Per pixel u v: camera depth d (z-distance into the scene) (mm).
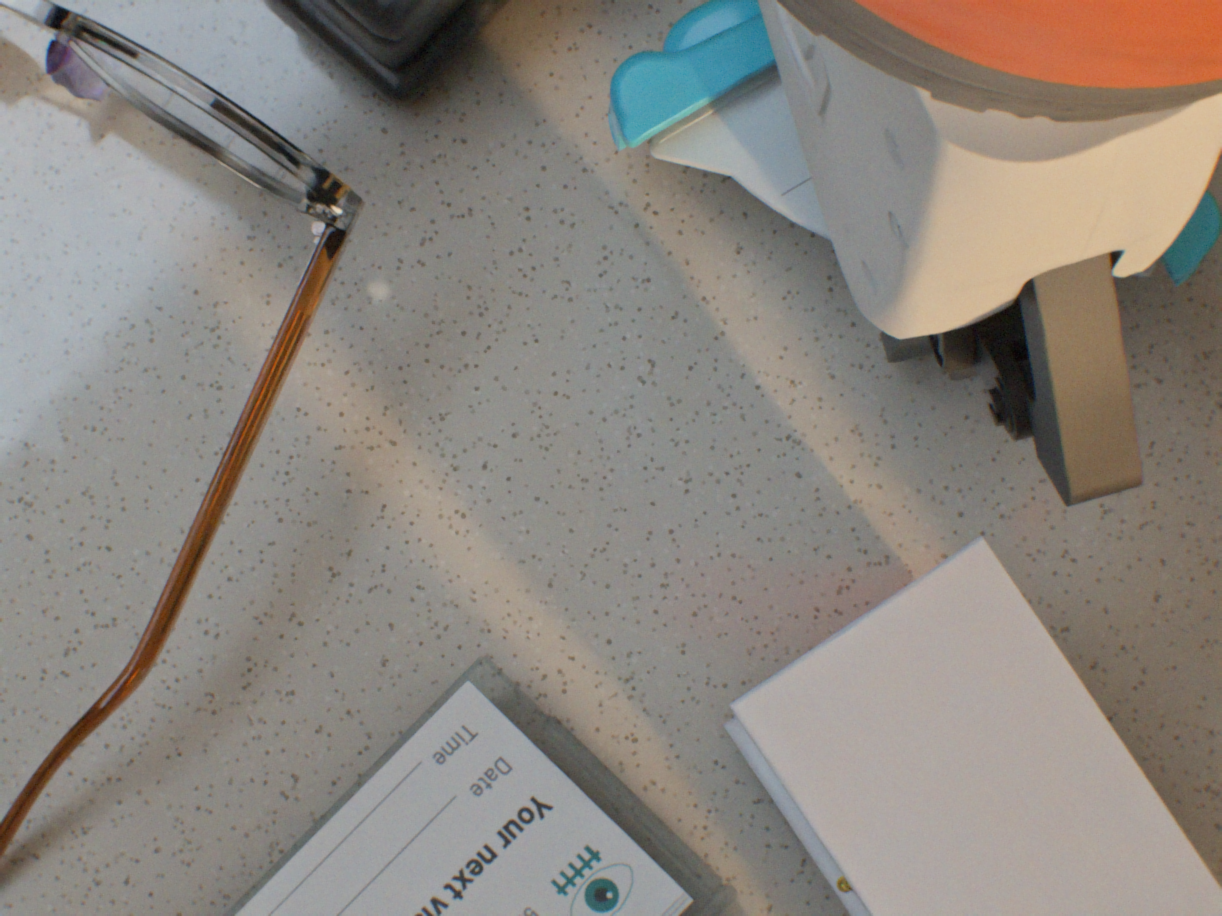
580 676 616
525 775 597
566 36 632
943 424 621
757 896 609
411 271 626
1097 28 315
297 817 613
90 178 630
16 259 628
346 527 620
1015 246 486
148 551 620
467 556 619
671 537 619
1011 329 559
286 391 624
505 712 615
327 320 625
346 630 618
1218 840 609
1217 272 624
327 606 618
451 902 594
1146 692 613
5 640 618
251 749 615
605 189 628
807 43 511
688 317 624
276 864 612
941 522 618
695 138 601
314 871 595
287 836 613
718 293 625
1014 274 503
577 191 628
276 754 615
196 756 615
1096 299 516
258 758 615
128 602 619
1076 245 496
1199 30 310
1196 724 612
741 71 594
